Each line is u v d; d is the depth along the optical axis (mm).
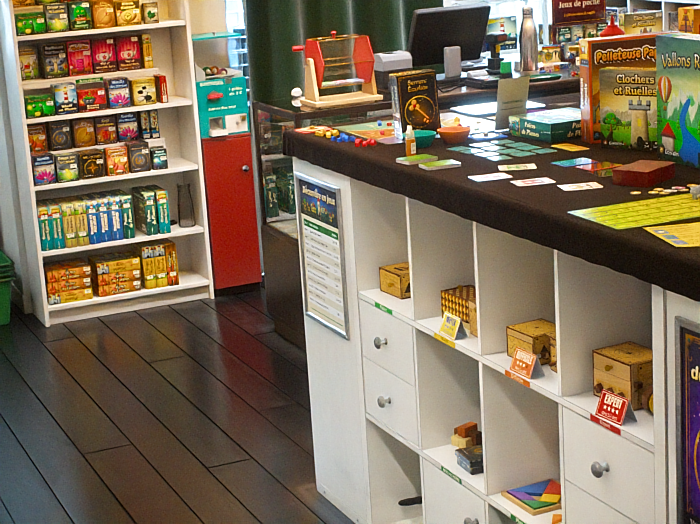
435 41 6300
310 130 4295
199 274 7068
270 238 6204
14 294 7081
